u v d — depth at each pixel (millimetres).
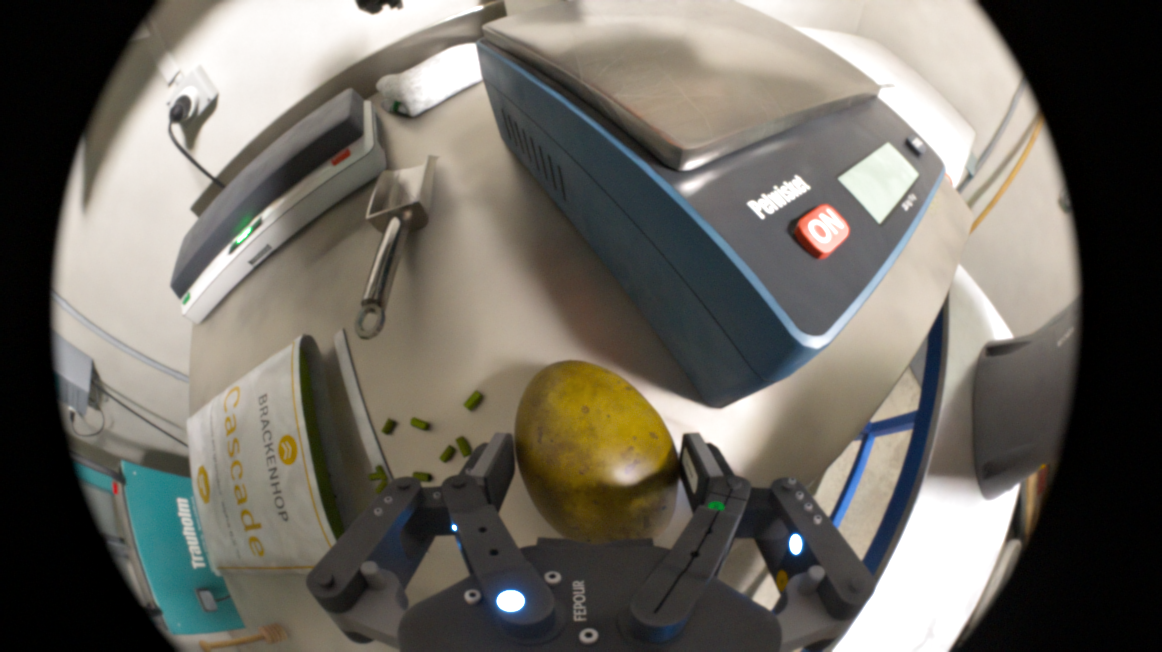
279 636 110
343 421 202
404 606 58
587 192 178
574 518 114
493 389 203
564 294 223
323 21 259
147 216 228
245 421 167
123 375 299
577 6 186
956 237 203
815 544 57
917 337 175
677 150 108
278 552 129
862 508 750
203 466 152
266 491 146
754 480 163
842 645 118
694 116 113
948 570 100
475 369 209
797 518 69
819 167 114
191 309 240
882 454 811
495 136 300
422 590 152
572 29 161
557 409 130
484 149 294
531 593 51
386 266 206
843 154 118
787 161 117
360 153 266
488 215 258
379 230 250
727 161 118
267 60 247
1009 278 418
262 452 158
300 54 279
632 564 66
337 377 217
